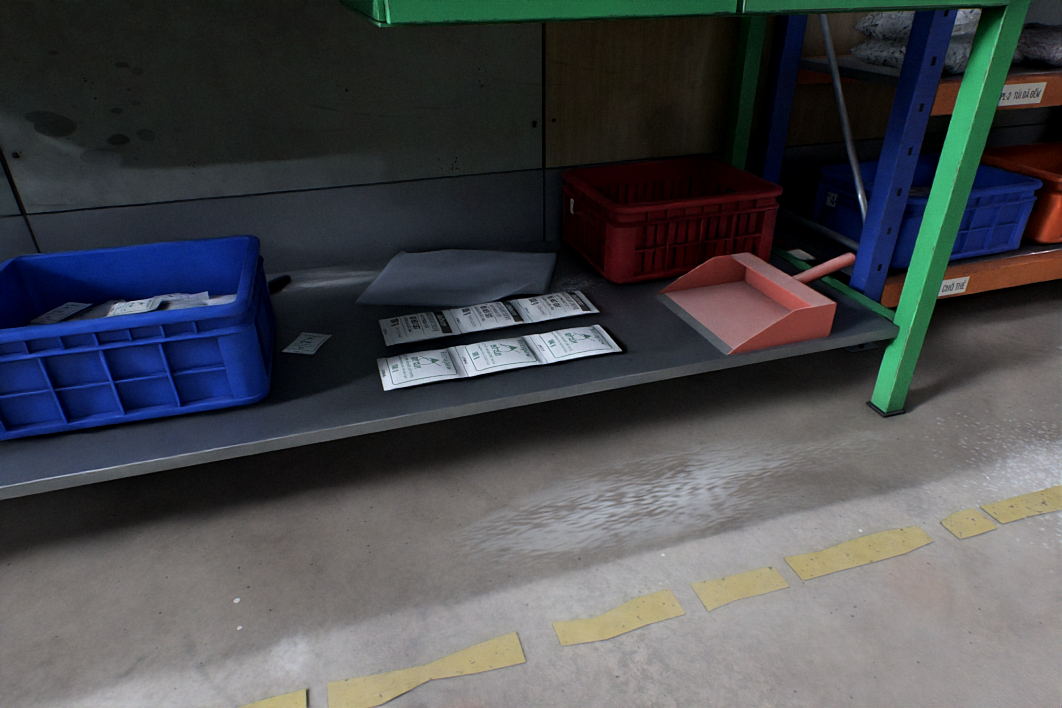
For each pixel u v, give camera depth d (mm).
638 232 1291
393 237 1500
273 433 927
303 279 1385
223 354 921
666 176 1556
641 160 1594
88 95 1211
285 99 1308
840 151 1749
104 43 1182
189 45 1221
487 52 1378
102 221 1312
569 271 1411
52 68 1177
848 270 1507
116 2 1161
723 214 1319
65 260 1067
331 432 940
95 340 866
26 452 894
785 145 1691
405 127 1399
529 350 1094
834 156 1750
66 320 1045
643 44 1466
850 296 1296
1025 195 1484
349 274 1406
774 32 1536
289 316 1238
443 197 1492
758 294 1300
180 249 1105
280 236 1426
